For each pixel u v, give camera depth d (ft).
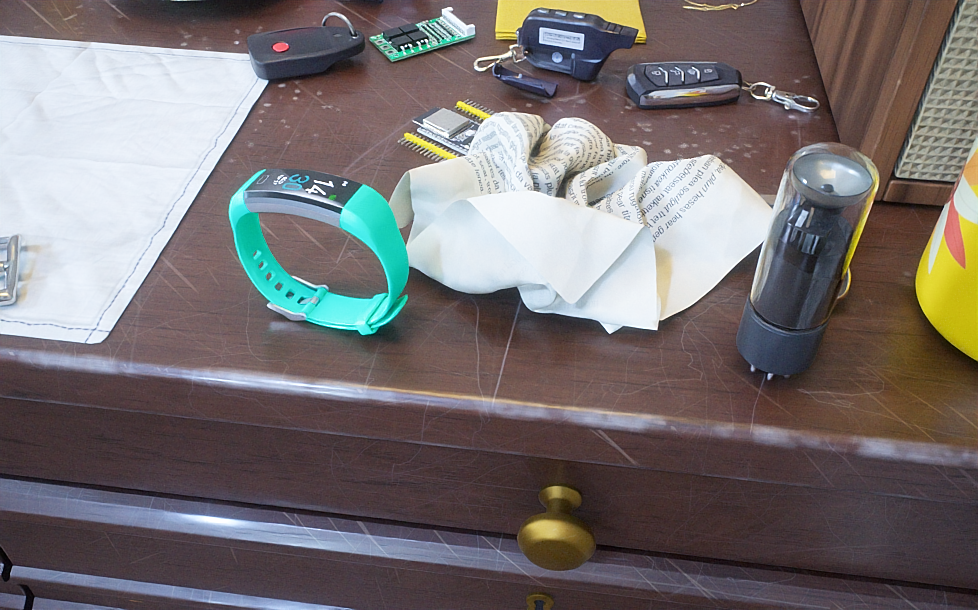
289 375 1.075
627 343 1.122
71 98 1.533
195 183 1.354
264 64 1.557
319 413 1.091
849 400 1.057
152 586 1.667
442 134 1.457
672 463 1.070
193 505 1.450
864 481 1.047
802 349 1.015
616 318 1.115
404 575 1.529
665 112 1.538
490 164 1.254
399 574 1.529
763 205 1.189
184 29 1.743
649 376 1.081
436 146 1.434
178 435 1.337
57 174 1.367
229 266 1.221
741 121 1.519
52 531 1.582
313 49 1.589
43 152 1.411
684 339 1.129
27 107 1.511
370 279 1.205
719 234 1.200
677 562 1.385
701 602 1.384
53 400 1.145
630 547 1.387
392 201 1.168
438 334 1.129
